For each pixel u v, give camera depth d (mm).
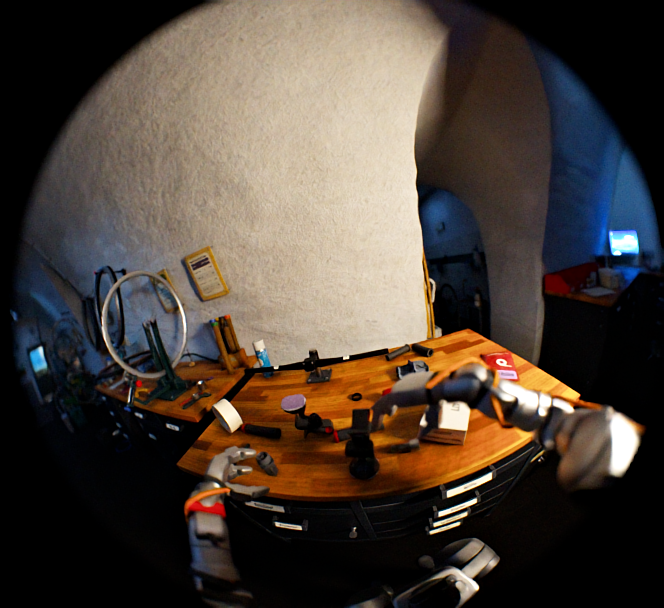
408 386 267
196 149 614
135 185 604
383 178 838
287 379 829
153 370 1163
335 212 935
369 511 314
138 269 985
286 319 1207
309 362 687
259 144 685
